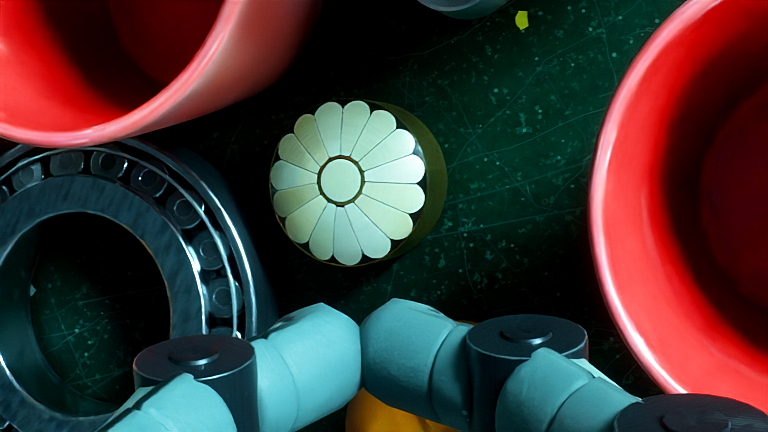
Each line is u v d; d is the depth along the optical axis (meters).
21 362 0.404
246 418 0.157
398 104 0.377
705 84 0.303
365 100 0.357
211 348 0.160
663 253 0.302
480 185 0.370
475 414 0.161
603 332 0.360
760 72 0.326
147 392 0.147
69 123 0.317
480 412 0.159
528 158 0.365
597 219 0.264
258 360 0.162
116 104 0.358
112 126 0.299
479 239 0.371
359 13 0.380
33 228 0.394
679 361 0.269
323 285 0.387
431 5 0.328
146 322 0.407
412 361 0.167
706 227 0.342
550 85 0.362
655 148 0.294
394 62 0.377
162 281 0.405
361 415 0.337
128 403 0.151
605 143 0.263
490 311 0.371
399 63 0.376
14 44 0.351
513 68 0.365
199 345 0.162
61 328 0.418
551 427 0.143
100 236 0.412
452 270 0.374
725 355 0.290
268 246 0.393
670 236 0.313
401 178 0.351
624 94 0.261
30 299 0.421
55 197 0.388
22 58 0.350
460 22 0.370
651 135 0.287
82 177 0.384
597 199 0.264
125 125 0.298
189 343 0.164
